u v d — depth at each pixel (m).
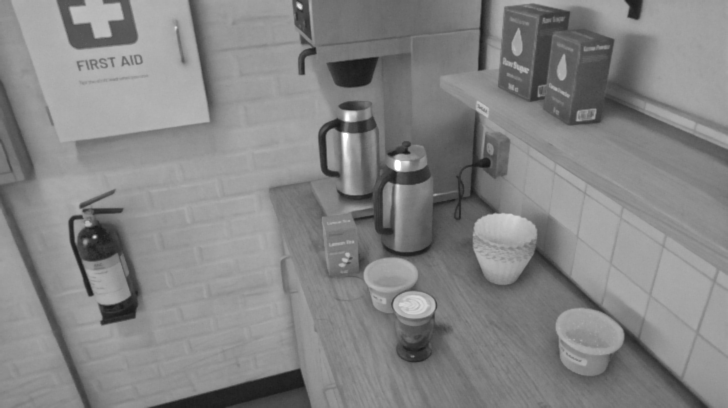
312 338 1.534
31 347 1.781
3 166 1.414
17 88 1.429
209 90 1.580
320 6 1.262
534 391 1.008
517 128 0.961
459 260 1.380
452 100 1.478
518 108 1.022
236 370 2.086
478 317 1.191
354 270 1.345
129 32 1.328
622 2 0.984
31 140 1.497
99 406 1.969
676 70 0.899
